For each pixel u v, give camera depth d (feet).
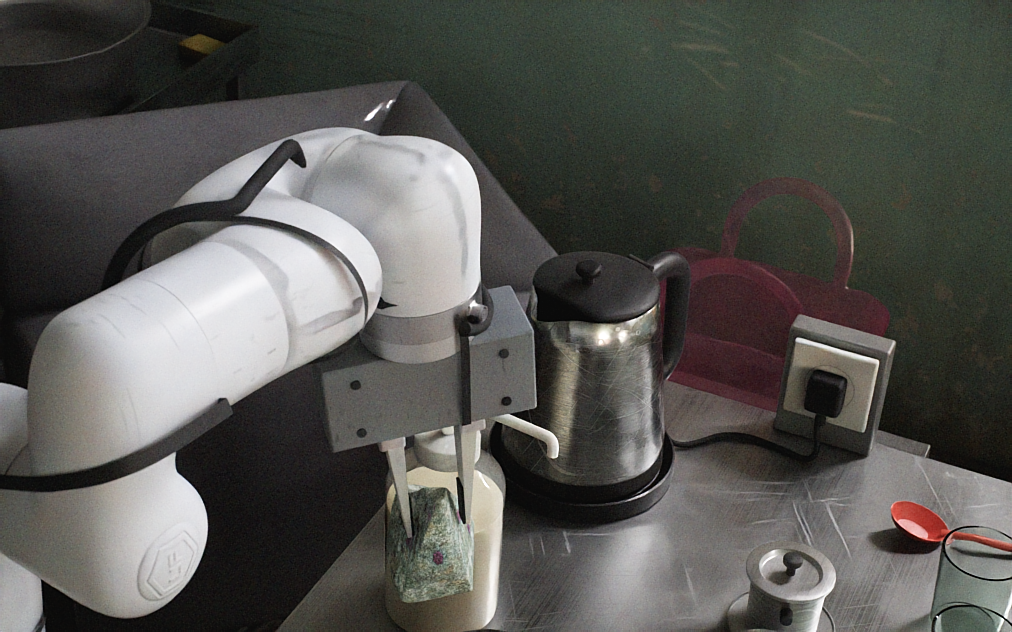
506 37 10.223
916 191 9.585
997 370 9.917
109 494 2.559
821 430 5.545
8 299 8.429
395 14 10.476
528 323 3.301
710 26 9.627
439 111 8.479
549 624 4.777
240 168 2.998
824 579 4.650
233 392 2.687
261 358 2.706
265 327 2.699
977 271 9.665
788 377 5.466
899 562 5.090
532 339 3.295
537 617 4.799
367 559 4.964
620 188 10.402
